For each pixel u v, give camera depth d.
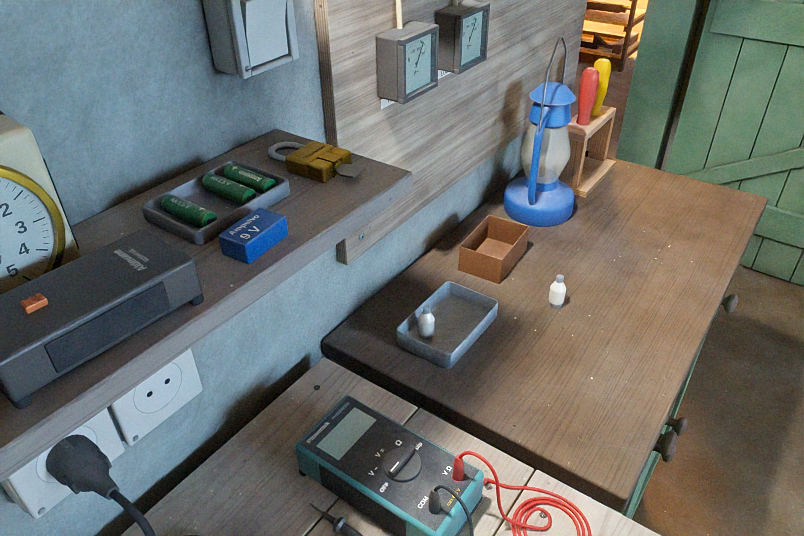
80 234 0.472
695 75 2.054
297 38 0.612
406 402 0.737
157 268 0.374
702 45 1.998
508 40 0.945
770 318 2.050
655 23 2.046
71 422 0.340
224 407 0.712
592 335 0.826
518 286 0.914
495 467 0.662
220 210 0.492
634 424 0.705
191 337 0.393
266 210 0.463
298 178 0.540
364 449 0.622
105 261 0.380
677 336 0.822
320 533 0.604
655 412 0.719
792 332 1.994
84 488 0.475
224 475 0.658
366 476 0.597
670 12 2.004
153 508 0.628
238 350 0.698
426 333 0.808
